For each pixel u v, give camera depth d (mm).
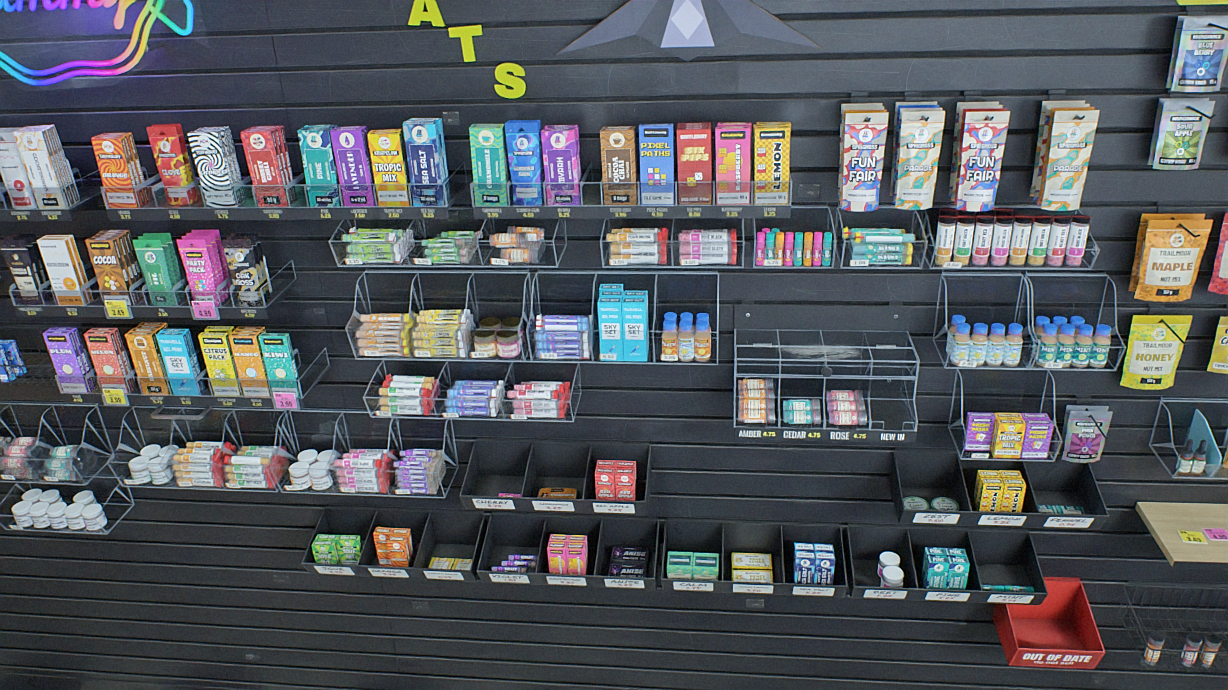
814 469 2216
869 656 2464
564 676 2620
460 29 1831
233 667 2756
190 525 2516
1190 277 1823
